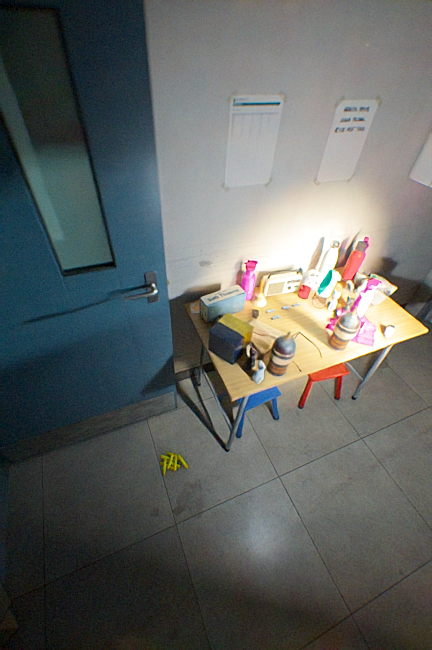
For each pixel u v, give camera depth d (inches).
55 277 38.17
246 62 36.61
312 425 73.35
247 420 73.41
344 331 48.98
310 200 55.24
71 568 52.27
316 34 37.43
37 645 45.75
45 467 63.58
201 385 79.79
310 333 55.82
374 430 73.24
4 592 42.25
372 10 37.99
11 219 31.74
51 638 46.34
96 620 47.95
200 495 61.31
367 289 54.88
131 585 51.11
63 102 32.64
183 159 41.58
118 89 27.78
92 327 46.18
